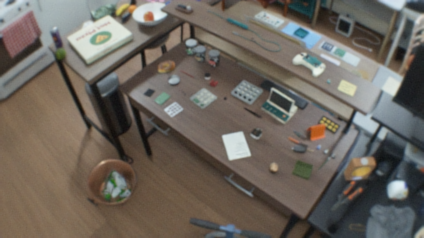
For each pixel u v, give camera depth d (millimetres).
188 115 1689
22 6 2477
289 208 1336
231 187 2232
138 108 1879
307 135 1592
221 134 1606
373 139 1522
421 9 2449
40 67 3025
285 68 1426
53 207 2088
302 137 1584
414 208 1275
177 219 2071
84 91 2882
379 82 1819
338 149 1529
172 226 2036
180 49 2055
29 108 2751
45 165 2332
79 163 2356
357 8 3499
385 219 1216
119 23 2011
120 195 2137
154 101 1758
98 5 3306
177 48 2063
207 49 2050
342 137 1577
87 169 2322
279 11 3737
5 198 2100
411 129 1179
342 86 1347
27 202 2097
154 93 1798
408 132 1169
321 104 1714
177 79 1865
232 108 1718
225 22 1668
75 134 2546
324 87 1343
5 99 2842
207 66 1941
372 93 1319
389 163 1295
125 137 2528
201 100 1746
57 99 2821
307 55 1436
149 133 2267
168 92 1802
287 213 1425
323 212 1310
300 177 1431
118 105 2304
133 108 1966
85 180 2257
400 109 1254
